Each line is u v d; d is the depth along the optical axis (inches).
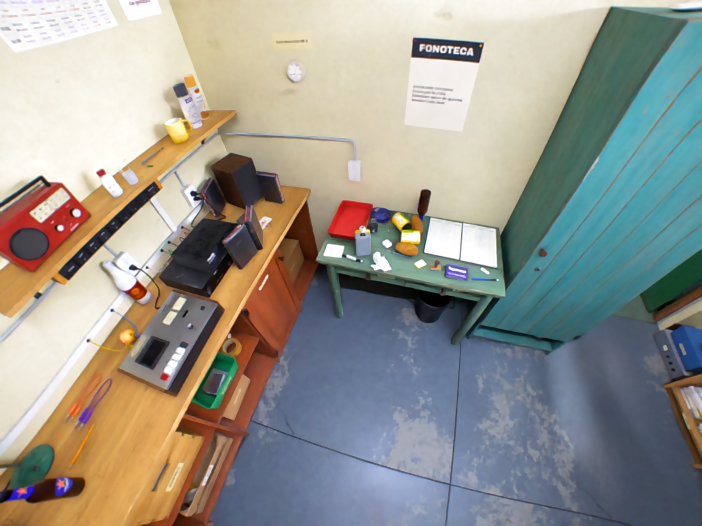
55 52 28.50
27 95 27.05
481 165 50.52
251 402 62.68
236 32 42.89
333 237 60.38
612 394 61.03
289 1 37.58
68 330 36.74
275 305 62.84
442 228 59.98
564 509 47.97
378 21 37.12
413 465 55.86
